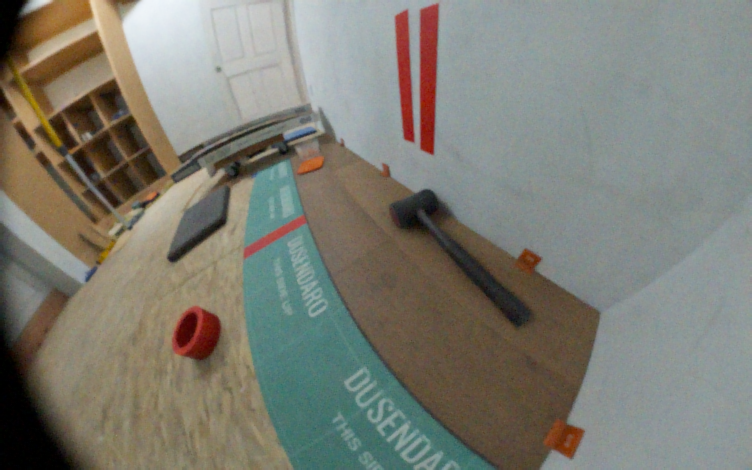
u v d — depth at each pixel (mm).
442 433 105
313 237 356
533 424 98
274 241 335
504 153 247
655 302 103
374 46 324
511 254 333
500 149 249
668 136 79
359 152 717
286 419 84
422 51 249
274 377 125
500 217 313
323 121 1031
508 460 66
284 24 1013
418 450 87
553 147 188
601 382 100
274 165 708
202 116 870
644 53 64
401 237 367
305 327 202
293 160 729
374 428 105
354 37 356
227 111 1033
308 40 638
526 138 210
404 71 303
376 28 287
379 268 304
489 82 206
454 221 407
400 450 85
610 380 90
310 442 70
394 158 505
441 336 212
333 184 536
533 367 162
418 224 399
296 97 1606
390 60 314
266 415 77
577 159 171
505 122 221
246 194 501
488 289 244
